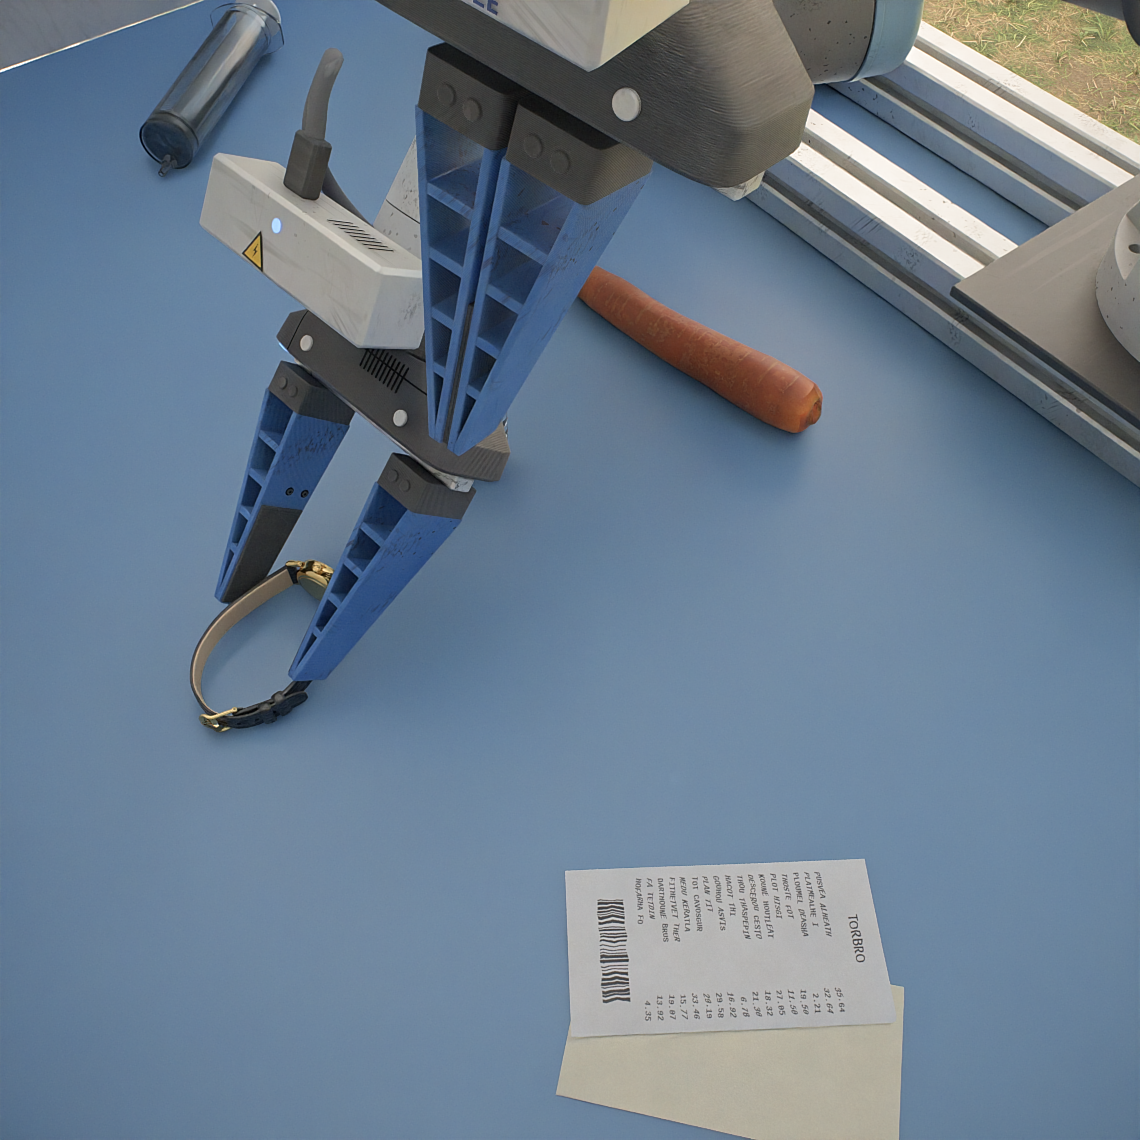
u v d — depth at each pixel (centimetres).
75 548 48.2
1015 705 44.0
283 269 34.5
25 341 55.5
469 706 43.9
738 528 49.0
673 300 57.3
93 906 39.4
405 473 38.9
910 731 43.3
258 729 43.3
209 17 72.6
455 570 47.6
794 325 56.3
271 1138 35.2
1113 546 48.4
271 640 45.6
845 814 41.4
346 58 69.9
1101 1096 35.9
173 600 46.7
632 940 38.6
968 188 62.6
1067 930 39.0
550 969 38.2
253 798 41.7
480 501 49.8
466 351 27.0
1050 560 48.0
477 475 39.2
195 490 50.1
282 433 44.3
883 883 39.9
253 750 42.8
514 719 43.6
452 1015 37.3
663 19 15.7
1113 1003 37.6
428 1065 36.4
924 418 52.7
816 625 46.1
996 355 53.0
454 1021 37.2
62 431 52.1
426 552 41.1
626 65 19.9
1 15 67.1
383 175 63.2
